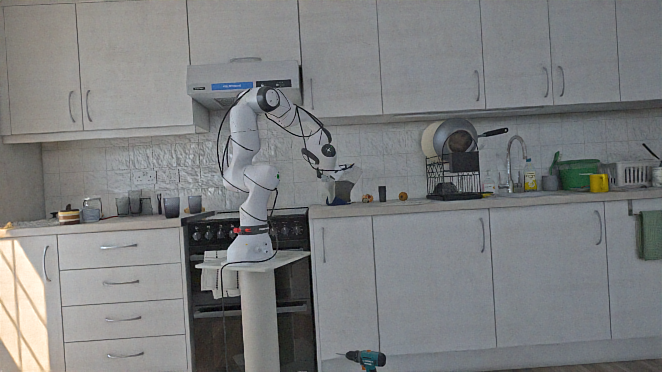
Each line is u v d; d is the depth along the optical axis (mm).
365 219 1915
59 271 1880
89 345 1880
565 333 1945
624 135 2538
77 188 2441
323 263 1910
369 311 1917
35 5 2124
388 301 1920
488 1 2193
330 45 2170
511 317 1937
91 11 2132
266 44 2160
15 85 2123
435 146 2149
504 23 2197
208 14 2150
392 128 2495
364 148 2490
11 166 2192
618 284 1952
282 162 2476
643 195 1933
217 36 2152
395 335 1921
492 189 2402
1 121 2122
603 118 2533
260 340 1514
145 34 2141
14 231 1848
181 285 1891
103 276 1880
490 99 2196
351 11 2172
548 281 1942
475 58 2193
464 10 2190
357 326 1916
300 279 1919
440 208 1905
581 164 2327
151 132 2163
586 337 1948
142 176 2443
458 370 2002
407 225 1921
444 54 2188
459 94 2191
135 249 1884
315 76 2168
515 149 2518
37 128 2127
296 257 1548
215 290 1886
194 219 1974
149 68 2142
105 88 2136
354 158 2489
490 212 1932
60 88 2129
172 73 2146
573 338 1947
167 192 2457
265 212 1564
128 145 2450
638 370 1923
